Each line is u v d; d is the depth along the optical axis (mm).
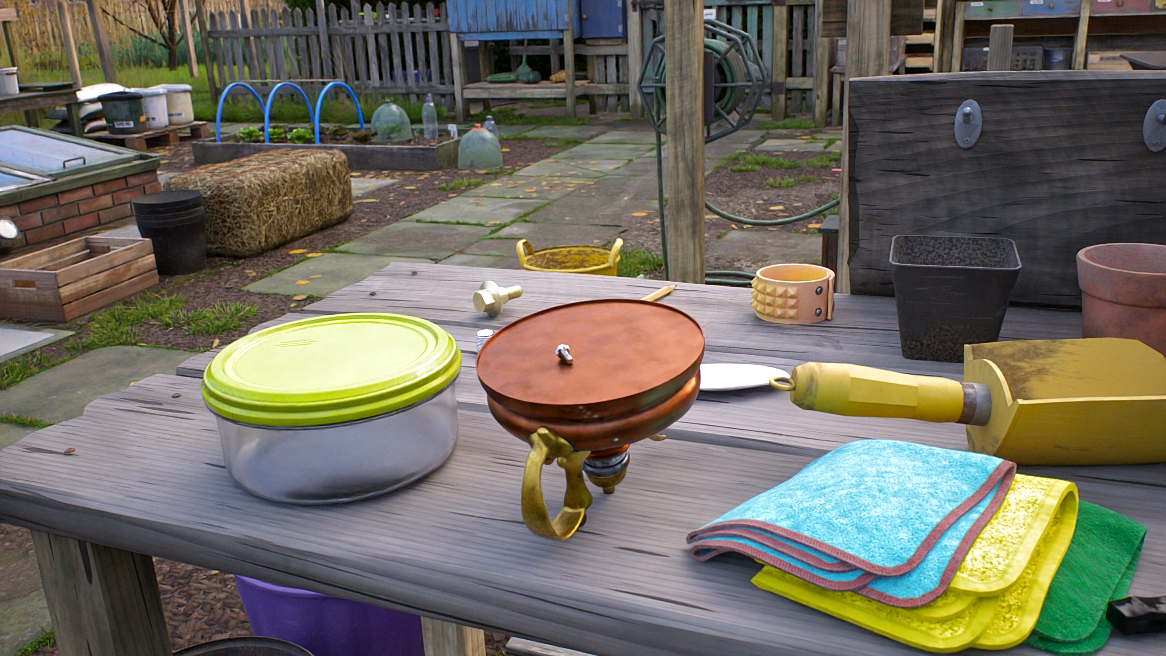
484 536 555
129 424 728
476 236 4694
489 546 545
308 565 561
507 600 513
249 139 7232
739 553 527
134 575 709
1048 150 828
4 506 653
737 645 468
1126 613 441
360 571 547
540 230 4748
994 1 7910
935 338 759
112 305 3900
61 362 3299
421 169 6496
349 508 591
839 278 2831
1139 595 477
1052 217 843
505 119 8629
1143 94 789
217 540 584
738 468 618
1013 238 859
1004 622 441
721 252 4216
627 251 4178
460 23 8415
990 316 737
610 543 541
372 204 5509
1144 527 507
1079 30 7746
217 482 630
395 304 974
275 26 9546
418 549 544
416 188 5890
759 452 636
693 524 556
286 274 4212
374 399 570
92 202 5258
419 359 612
